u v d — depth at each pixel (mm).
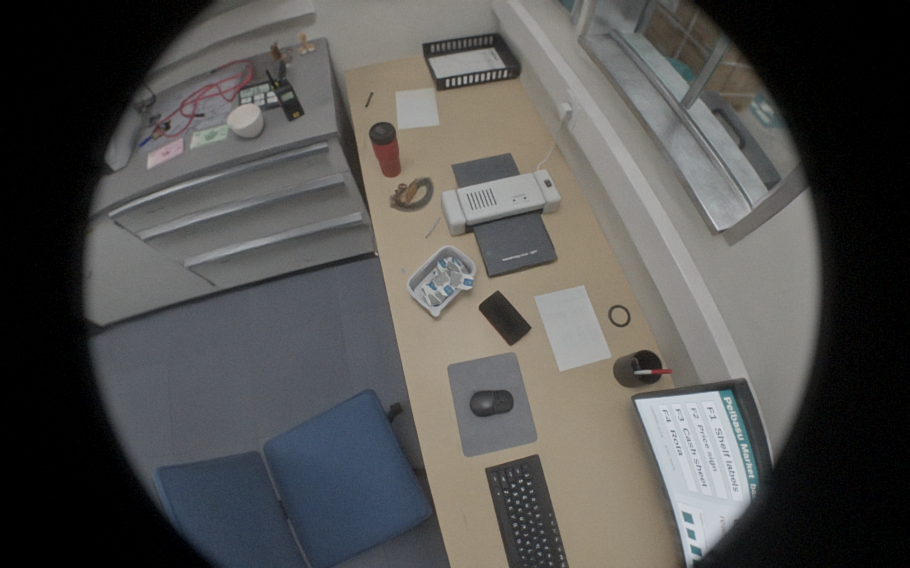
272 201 1113
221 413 1477
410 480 992
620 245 933
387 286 931
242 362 1572
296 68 1073
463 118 1179
